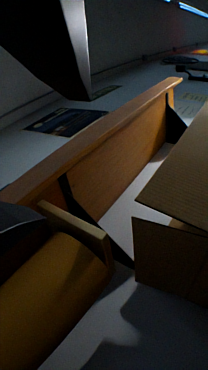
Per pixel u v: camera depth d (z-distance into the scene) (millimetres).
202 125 456
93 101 1689
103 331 410
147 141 809
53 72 54
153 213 663
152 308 434
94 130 507
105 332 407
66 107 1679
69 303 288
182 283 357
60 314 275
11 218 51
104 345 383
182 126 893
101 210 670
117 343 383
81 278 310
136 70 2591
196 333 363
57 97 1951
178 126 906
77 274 309
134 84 1965
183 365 314
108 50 2306
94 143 467
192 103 1360
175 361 325
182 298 437
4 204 61
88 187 575
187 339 358
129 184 783
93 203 619
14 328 240
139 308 440
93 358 362
